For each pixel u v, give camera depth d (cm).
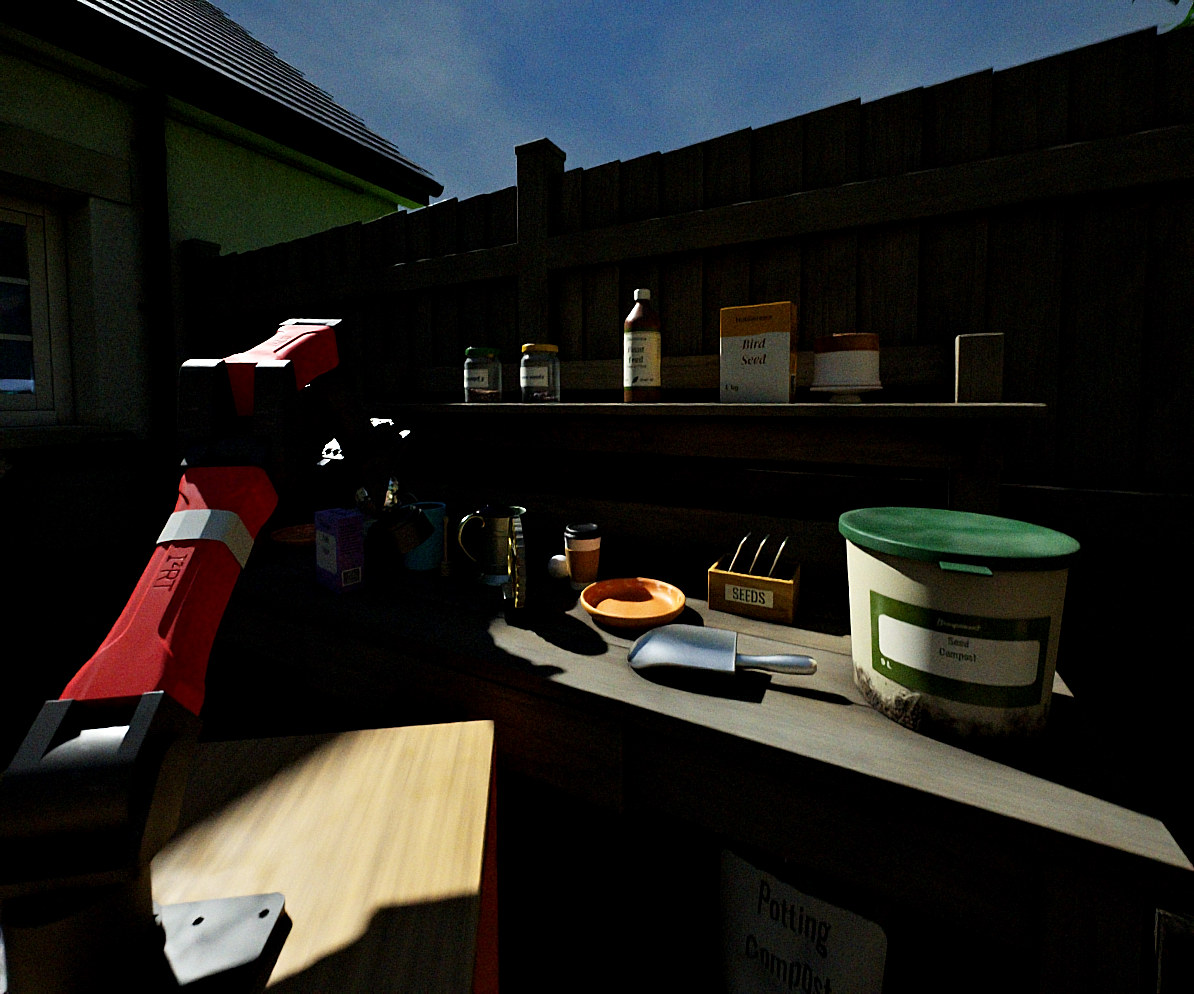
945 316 92.9
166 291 197.8
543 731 61.6
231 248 224.8
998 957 93.4
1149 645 82.4
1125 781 44.2
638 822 115.8
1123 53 80.4
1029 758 47.1
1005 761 46.7
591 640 70.5
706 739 52.1
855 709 54.6
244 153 228.7
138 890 30.9
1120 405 82.3
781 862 73.2
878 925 66.4
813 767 47.4
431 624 75.7
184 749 33.8
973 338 82.2
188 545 40.7
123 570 145.6
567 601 84.1
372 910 35.1
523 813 118.5
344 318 169.5
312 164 252.0
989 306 90.2
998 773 45.2
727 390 92.3
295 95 270.3
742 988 72.7
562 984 83.6
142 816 30.3
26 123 169.5
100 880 29.0
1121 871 37.7
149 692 33.0
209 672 103.4
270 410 48.5
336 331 68.0
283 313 183.0
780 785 50.7
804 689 58.4
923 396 95.3
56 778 29.6
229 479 45.5
